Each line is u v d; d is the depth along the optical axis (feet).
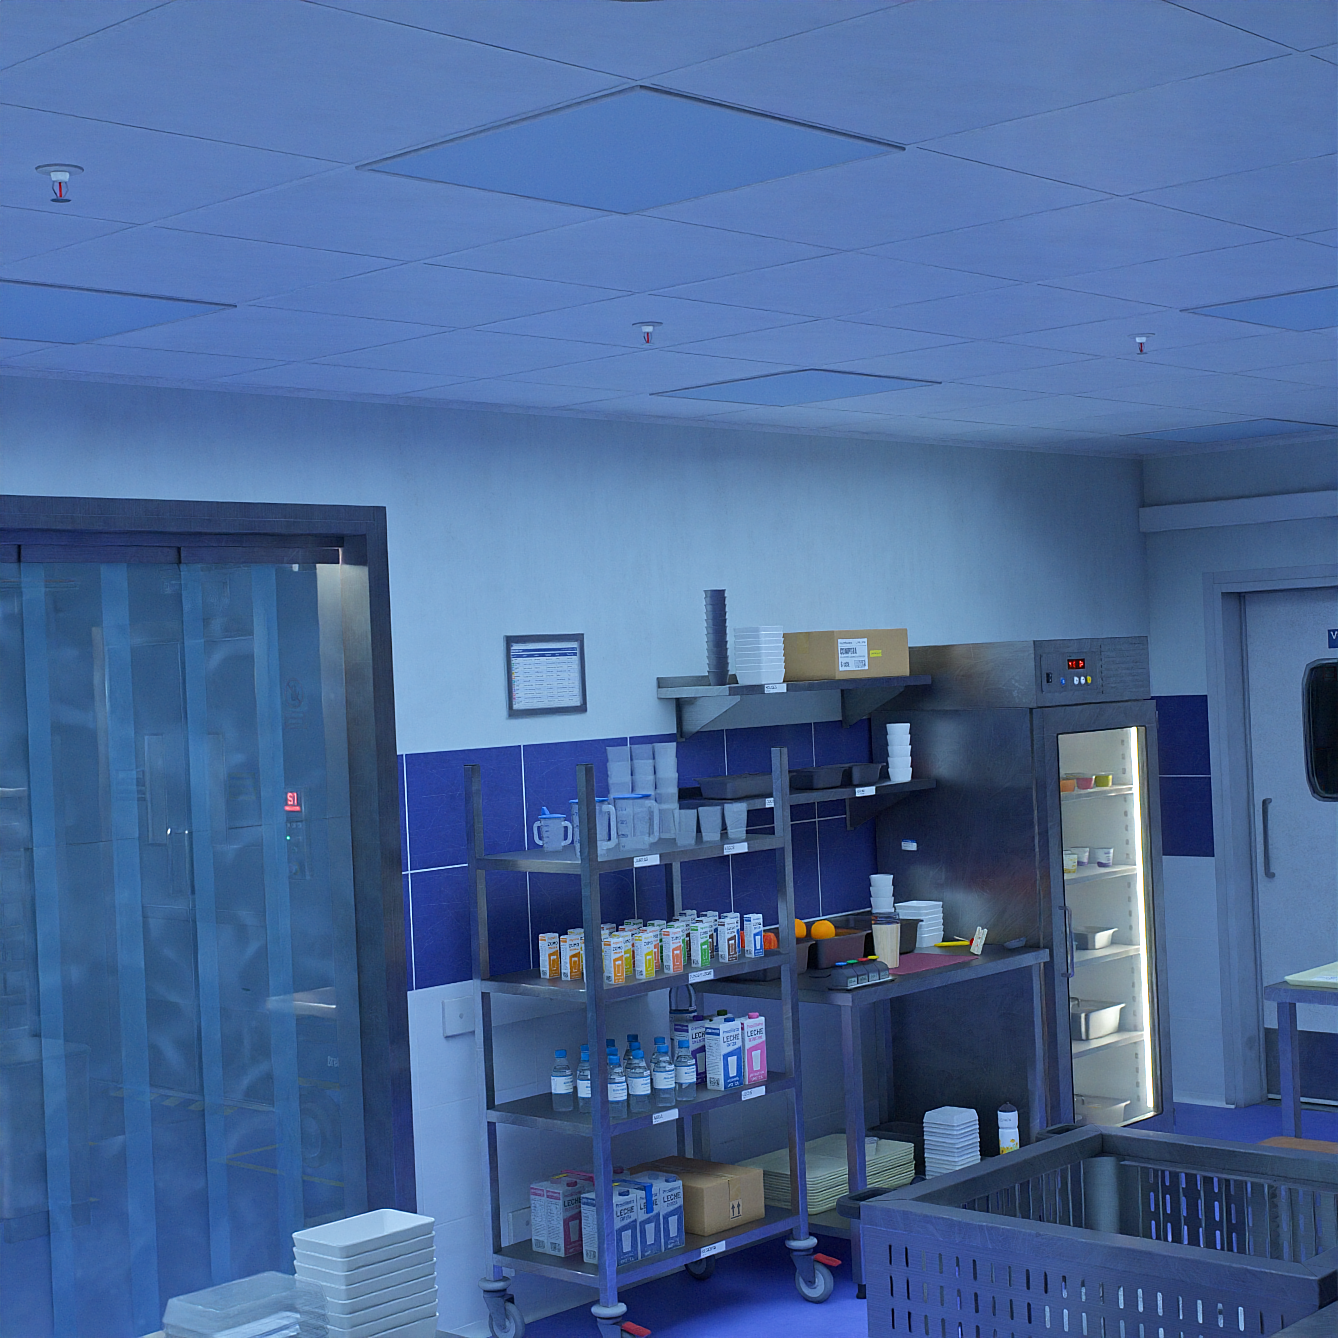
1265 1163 13.488
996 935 24.113
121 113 9.870
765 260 14.187
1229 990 29.223
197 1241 24.548
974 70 9.778
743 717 23.665
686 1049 20.903
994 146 11.267
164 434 18.384
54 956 35.261
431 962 20.331
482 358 18.034
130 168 10.920
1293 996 20.165
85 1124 25.497
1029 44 9.397
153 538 18.600
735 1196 20.786
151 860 33.920
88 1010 35.176
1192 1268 11.263
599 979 19.276
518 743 21.228
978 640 26.923
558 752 21.618
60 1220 25.267
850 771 23.820
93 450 17.879
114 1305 22.141
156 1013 33.938
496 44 9.046
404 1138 19.995
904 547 25.881
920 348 18.582
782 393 21.138
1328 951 28.874
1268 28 9.313
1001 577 27.332
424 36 8.888
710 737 23.265
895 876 25.015
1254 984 29.431
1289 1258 13.598
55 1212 25.223
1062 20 9.060
